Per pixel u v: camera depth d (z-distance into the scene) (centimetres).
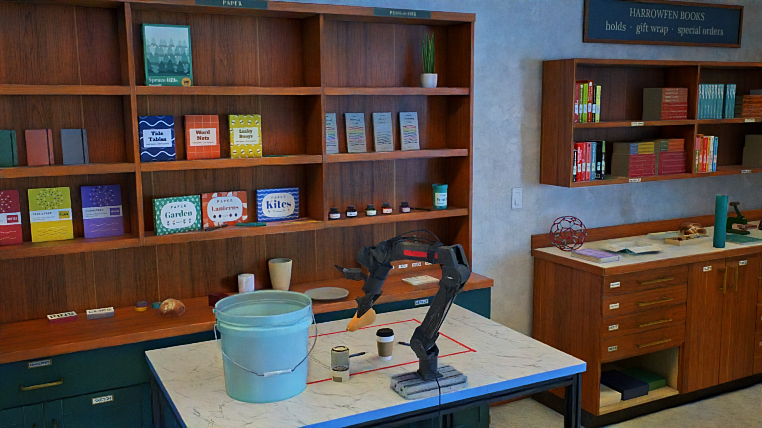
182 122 309.4
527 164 404.6
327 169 344.2
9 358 253.5
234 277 329.1
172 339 281.6
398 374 233.4
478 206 392.3
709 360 413.2
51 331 276.2
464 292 345.5
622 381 404.5
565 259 388.3
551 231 404.8
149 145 299.9
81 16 286.1
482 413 360.2
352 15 318.2
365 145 348.0
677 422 393.6
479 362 255.0
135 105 280.8
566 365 251.7
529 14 392.1
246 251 330.2
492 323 299.8
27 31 278.1
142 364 277.4
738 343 423.6
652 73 439.8
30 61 279.8
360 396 226.3
